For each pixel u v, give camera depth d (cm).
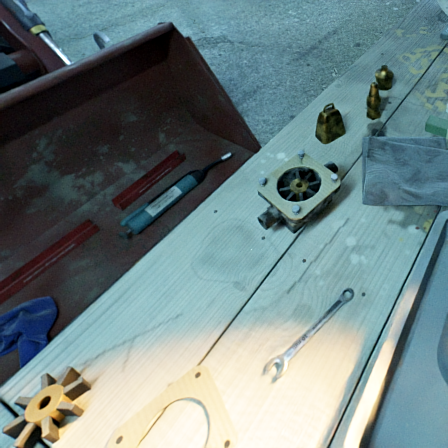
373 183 69.7
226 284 57.9
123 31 274.1
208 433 45.1
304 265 60.4
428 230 65.7
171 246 62.5
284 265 60.3
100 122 157.6
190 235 64.0
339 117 80.4
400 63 106.0
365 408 42.8
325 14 302.4
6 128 131.3
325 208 68.6
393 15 303.4
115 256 142.0
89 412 46.6
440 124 82.8
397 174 73.8
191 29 278.8
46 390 46.0
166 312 54.8
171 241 63.2
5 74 148.1
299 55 254.6
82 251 143.5
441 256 61.4
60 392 45.8
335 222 66.4
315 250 62.3
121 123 165.6
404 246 63.2
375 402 43.7
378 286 58.0
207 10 303.2
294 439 44.7
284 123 202.1
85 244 145.6
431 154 78.0
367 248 62.8
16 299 130.8
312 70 241.1
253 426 45.5
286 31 279.6
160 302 55.9
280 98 218.5
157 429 45.4
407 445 44.2
